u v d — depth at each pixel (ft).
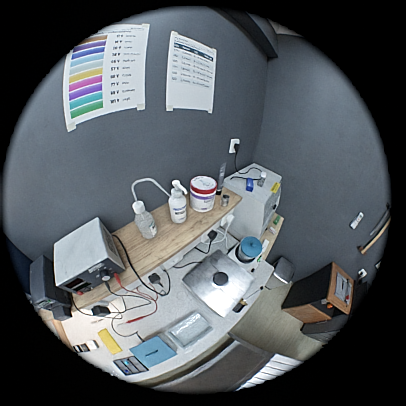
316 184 1.921
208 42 0.477
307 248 2.565
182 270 1.825
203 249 2.172
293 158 2.206
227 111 1.430
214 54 0.651
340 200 1.397
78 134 0.479
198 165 1.669
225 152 1.970
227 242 2.299
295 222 2.777
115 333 0.671
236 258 1.693
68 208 0.641
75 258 0.517
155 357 0.428
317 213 2.091
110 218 1.067
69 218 0.673
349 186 1.080
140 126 0.836
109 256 0.649
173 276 1.725
